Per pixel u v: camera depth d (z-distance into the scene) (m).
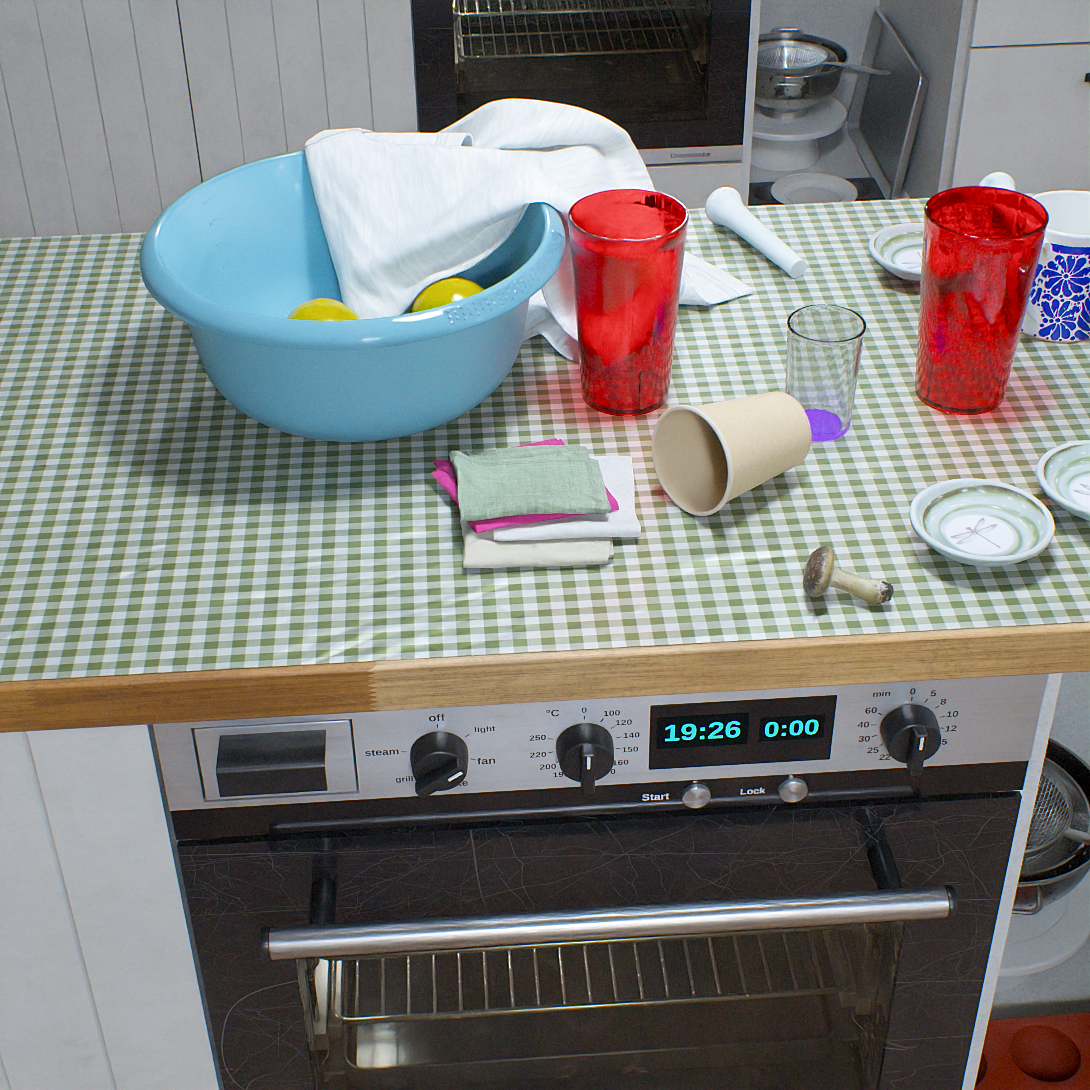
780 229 1.596
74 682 1.101
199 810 1.191
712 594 1.162
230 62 3.070
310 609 1.156
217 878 1.231
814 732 1.184
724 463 1.275
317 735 1.149
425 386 1.258
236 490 1.269
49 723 1.116
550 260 1.275
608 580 1.176
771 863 1.261
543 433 1.325
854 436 1.315
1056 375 1.382
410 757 1.166
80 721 1.117
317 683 1.112
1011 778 1.226
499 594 1.166
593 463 1.271
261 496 1.263
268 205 1.419
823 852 1.258
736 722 1.174
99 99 3.095
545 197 1.333
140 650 1.124
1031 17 3.121
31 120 3.108
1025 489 1.255
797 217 1.616
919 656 1.133
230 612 1.155
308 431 1.282
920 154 3.440
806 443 1.249
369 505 1.252
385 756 1.172
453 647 1.122
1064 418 1.331
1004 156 3.277
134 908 1.244
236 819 1.199
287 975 1.297
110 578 1.187
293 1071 1.364
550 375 1.394
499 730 1.165
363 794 1.191
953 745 1.202
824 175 3.502
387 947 1.196
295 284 1.455
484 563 1.181
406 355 1.230
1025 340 1.427
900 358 1.407
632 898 1.273
